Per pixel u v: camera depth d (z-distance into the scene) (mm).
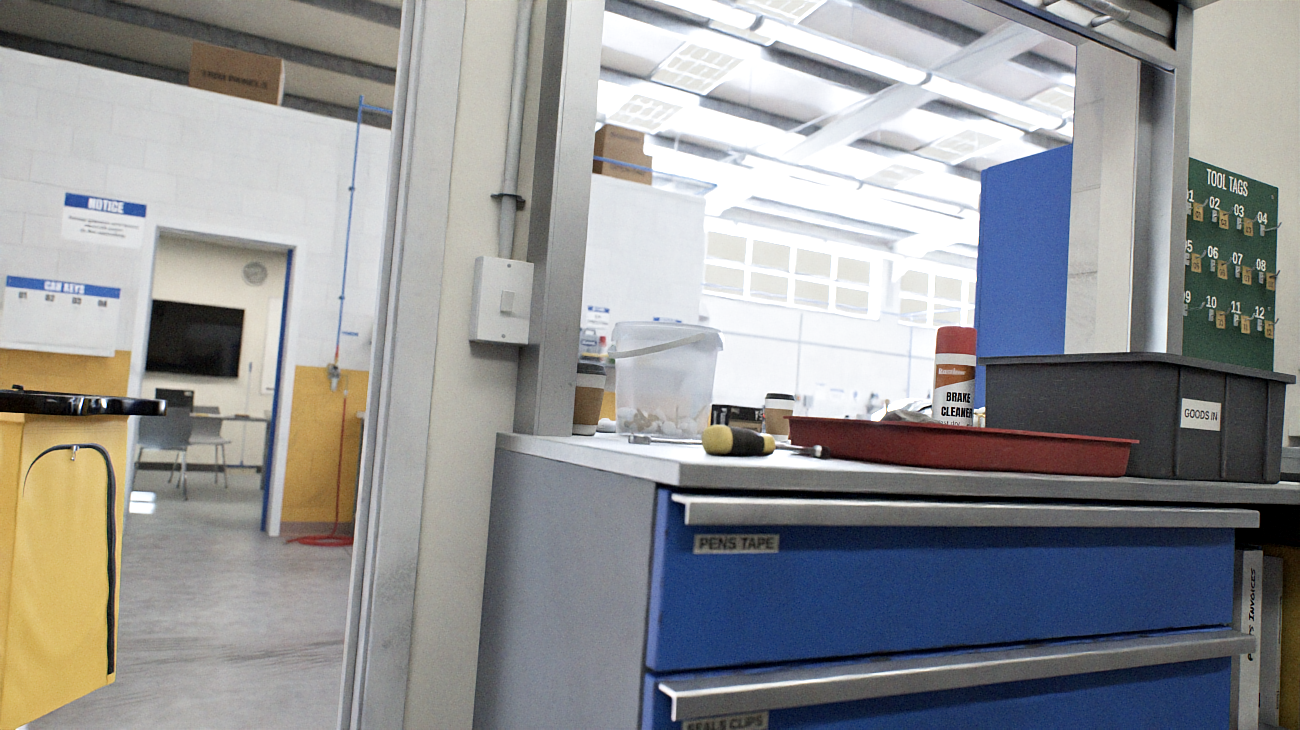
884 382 14860
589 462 881
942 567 880
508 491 1102
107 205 5497
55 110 5379
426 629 1126
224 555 5100
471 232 1165
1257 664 1451
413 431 1110
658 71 9341
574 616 879
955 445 954
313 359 6059
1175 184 1775
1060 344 2196
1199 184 1932
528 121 1206
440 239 1131
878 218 14063
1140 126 1852
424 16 1141
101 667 2044
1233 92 2035
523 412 1151
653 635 731
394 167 1162
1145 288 1849
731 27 8495
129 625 3501
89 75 5462
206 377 9988
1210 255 1946
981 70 8328
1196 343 1914
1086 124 1961
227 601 4008
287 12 8373
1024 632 935
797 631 793
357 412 6158
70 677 1939
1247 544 1504
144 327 5576
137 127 5585
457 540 1148
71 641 1937
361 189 6234
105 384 5475
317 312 6077
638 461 782
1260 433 1283
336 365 6130
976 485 877
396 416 1103
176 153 5686
